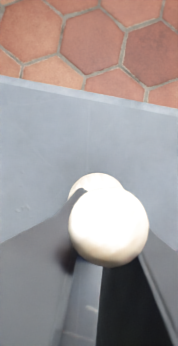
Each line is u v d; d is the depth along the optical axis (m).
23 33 1.034
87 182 0.143
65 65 1.034
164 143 0.170
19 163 0.168
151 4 1.041
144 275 0.075
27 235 0.079
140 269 0.079
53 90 0.170
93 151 0.169
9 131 0.169
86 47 1.036
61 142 0.169
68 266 0.071
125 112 0.170
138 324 0.073
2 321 0.052
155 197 0.169
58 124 0.169
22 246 0.074
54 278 0.065
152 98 1.037
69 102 0.169
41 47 1.034
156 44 1.039
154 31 1.040
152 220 0.169
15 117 0.169
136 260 0.083
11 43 1.032
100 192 0.061
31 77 1.032
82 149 0.169
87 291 0.168
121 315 0.086
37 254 0.072
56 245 0.078
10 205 0.168
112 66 1.037
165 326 0.060
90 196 0.061
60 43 1.036
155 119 0.170
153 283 0.072
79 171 0.169
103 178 0.143
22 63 1.033
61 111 0.169
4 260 0.068
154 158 0.169
